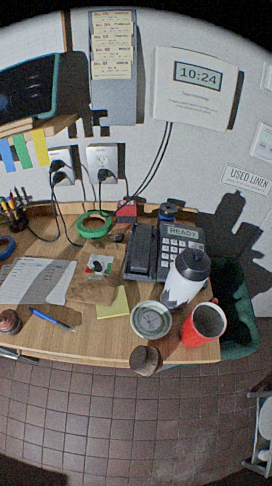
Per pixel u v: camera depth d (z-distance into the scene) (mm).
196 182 479
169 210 510
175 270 320
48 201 595
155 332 405
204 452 881
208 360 375
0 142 229
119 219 573
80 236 571
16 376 1209
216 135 327
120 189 543
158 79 180
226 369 1187
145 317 424
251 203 491
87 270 503
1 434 962
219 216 578
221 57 115
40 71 158
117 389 1174
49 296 465
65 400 1134
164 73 165
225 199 509
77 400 1136
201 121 246
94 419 1067
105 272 497
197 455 876
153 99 226
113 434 1010
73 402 1129
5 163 273
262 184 410
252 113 228
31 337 414
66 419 1065
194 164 426
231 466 769
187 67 140
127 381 1200
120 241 538
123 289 461
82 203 585
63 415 1078
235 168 397
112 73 203
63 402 1126
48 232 588
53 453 924
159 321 418
